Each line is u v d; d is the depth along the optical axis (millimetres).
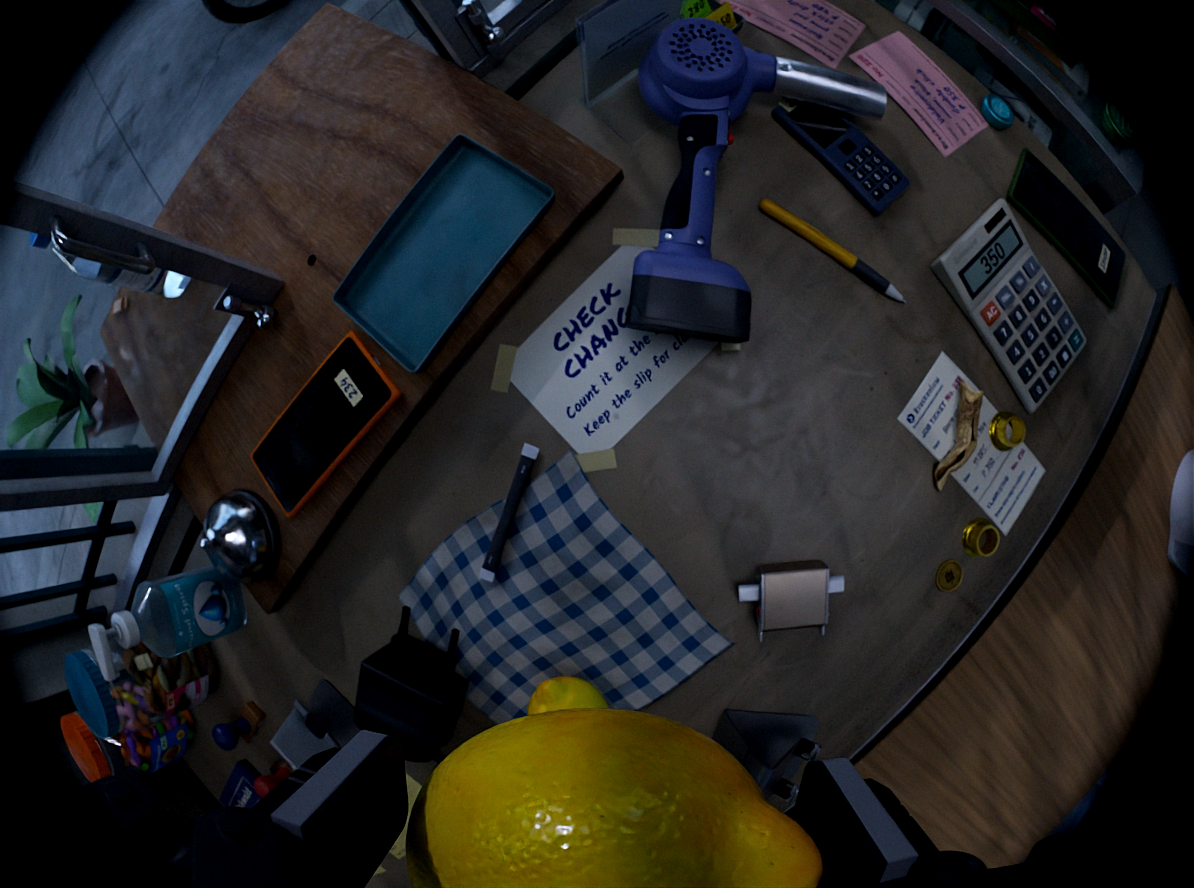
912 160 392
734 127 419
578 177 411
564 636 442
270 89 471
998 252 363
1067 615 451
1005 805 453
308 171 455
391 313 435
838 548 406
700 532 425
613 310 436
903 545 397
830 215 407
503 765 80
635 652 432
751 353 419
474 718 456
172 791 491
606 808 69
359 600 475
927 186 390
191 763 532
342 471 444
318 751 427
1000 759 461
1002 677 467
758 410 418
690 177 368
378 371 428
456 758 89
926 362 394
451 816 75
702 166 367
